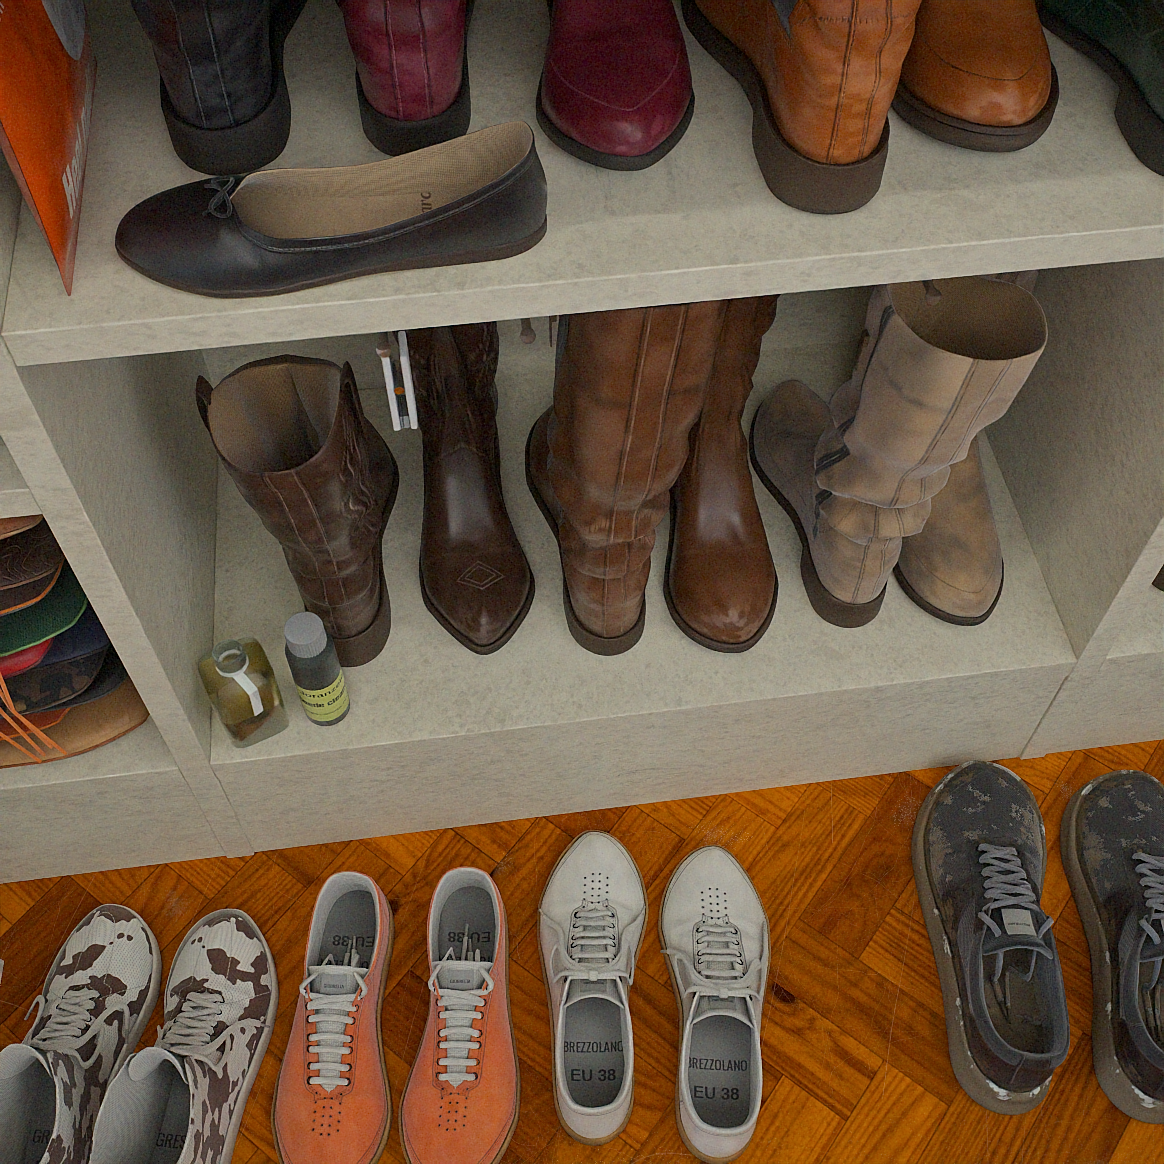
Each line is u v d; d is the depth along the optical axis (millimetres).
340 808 1197
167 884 1230
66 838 1173
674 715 1133
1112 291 1022
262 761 1102
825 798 1279
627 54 763
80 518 822
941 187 765
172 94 735
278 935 1202
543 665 1148
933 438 926
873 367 940
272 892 1225
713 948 1135
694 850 1220
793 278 742
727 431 1136
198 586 1128
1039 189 764
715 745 1195
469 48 840
